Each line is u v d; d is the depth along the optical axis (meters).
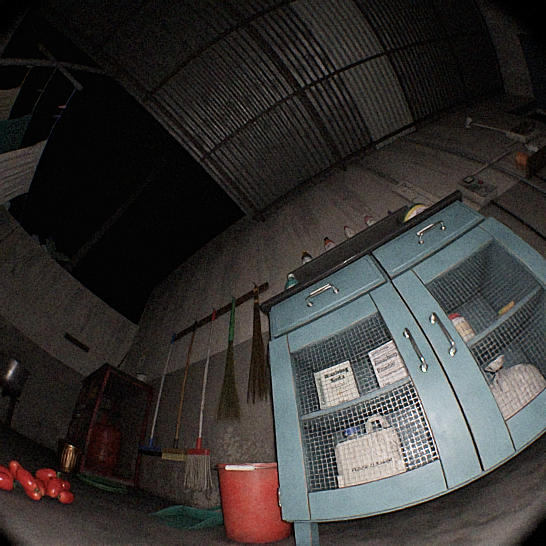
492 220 0.411
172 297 2.954
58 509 0.157
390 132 1.934
